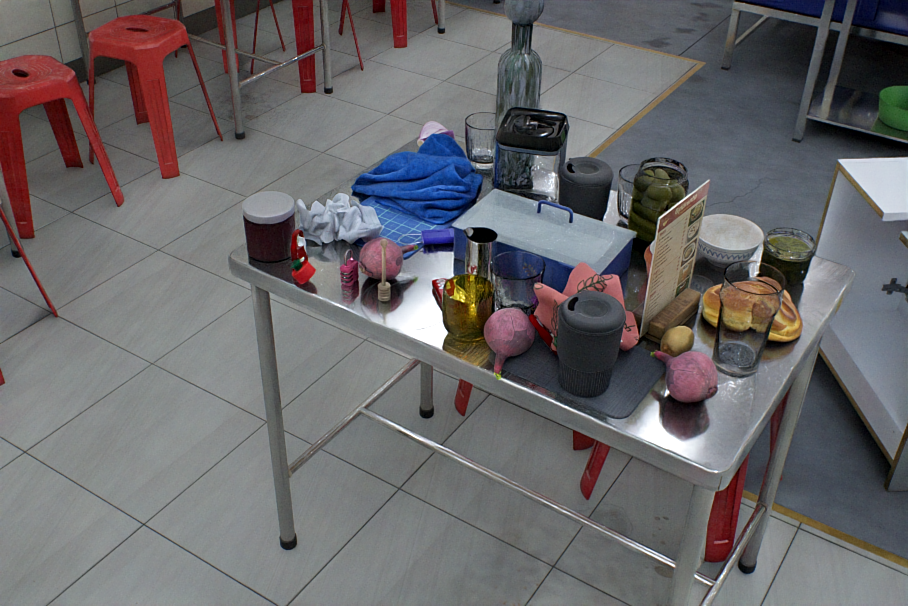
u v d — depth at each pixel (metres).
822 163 3.634
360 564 2.102
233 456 2.355
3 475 2.292
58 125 3.371
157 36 3.318
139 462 2.334
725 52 4.293
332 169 3.526
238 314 2.814
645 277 1.661
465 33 4.635
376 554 2.124
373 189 1.843
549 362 1.468
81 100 3.096
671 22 4.804
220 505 2.229
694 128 3.852
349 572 2.084
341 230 1.712
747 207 3.361
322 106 3.952
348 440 2.407
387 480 2.301
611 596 2.049
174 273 2.976
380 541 2.154
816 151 3.712
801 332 1.531
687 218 1.472
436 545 2.147
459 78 4.205
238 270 1.687
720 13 4.921
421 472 2.325
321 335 2.742
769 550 2.153
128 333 2.734
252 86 4.098
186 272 2.981
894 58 4.480
